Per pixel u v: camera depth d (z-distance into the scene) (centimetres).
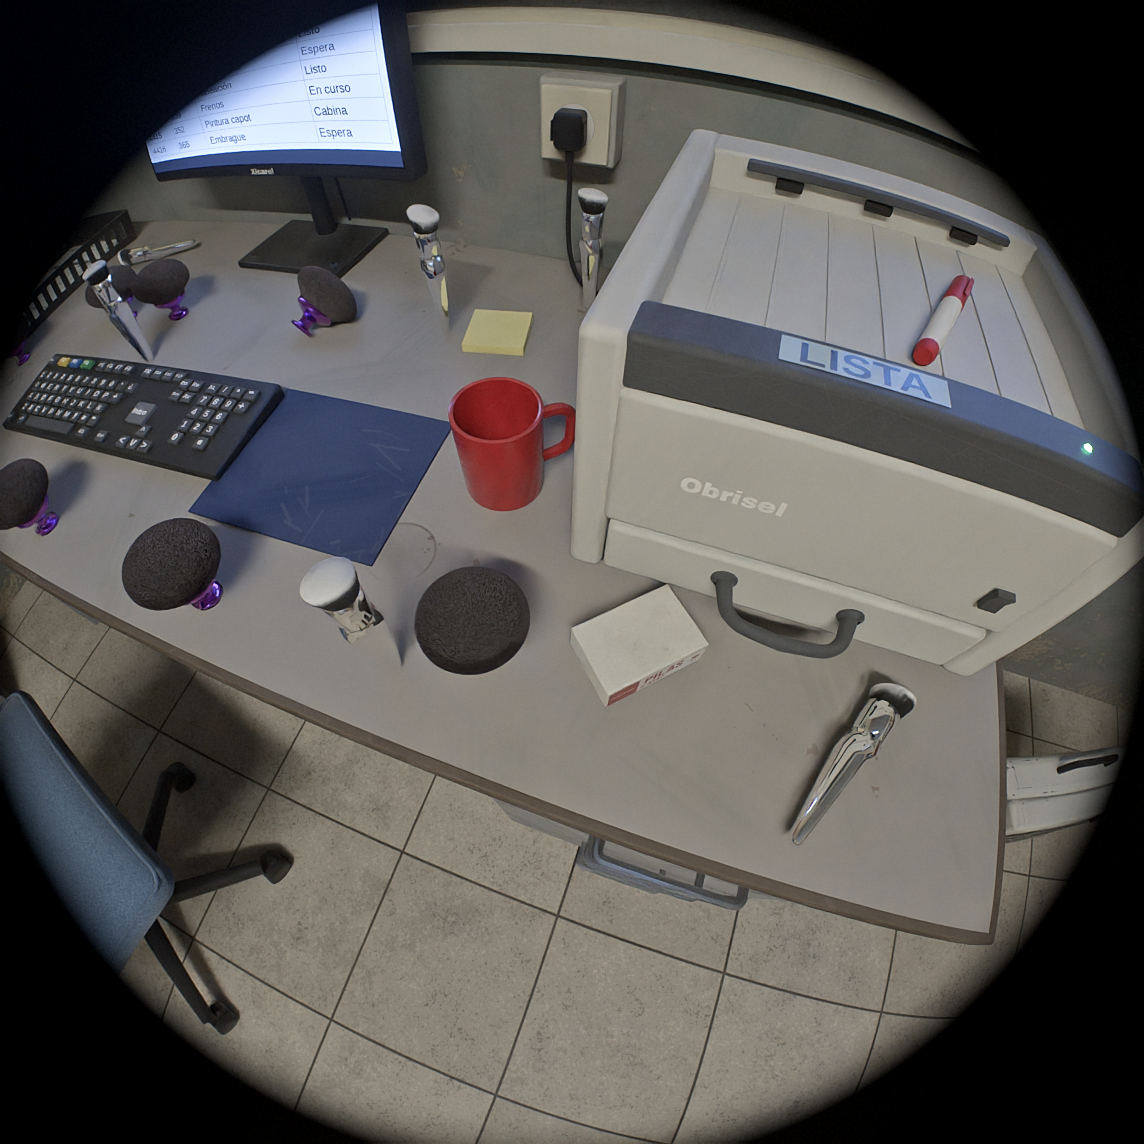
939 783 36.5
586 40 48.7
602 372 28.3
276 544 47.7
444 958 89.7
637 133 57.4
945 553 30.0
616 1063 80.8
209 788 104.4
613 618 40.4
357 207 77.3
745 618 43.8
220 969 86.5
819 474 28.9
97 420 54.8
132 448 52.3
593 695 40.4
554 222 70.4
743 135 53.7
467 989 87.1
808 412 26.1
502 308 66.7
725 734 38.8
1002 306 35.4
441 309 60.6
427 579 45.7
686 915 93.5
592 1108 76.7
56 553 47.3
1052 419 23.6
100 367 59.3
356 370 60.5
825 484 29.3
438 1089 78.1
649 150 58.6
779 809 36.0
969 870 33.1
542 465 48.2
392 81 48.4
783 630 43.2
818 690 40.5
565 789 36.9
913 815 35.4
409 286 69.9
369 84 49.1
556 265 72.4
